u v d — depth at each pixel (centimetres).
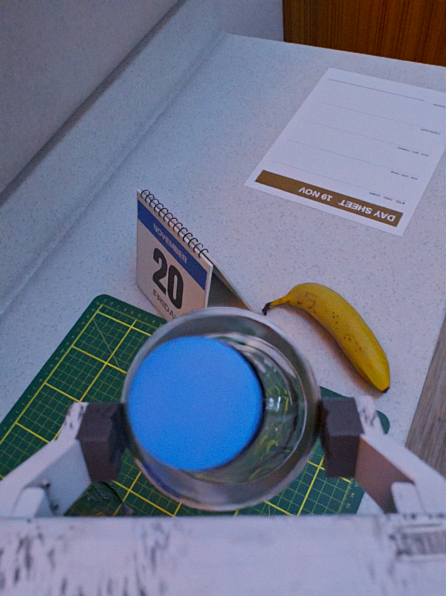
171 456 9.6
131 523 10.7
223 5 89.1
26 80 56.3
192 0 77.0
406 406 48.9
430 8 98.0
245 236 62.8
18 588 9.5
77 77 63.2
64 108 62.9
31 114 58.5
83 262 64.0
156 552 10.0
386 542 9.9
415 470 12.3
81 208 68.9
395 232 60.1
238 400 9.8
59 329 59.0
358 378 51.0
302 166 68.0
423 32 102.3
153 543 10.2
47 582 9.6
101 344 56.8
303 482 46.1
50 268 64.2
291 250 60.8
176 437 9.7
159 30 72.7
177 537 10.3
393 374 50.8
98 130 67.3
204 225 64.7
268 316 56.3
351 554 9.7
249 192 66.8
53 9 56.5
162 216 48.5
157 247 51.9
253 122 74.3
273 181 67.2
